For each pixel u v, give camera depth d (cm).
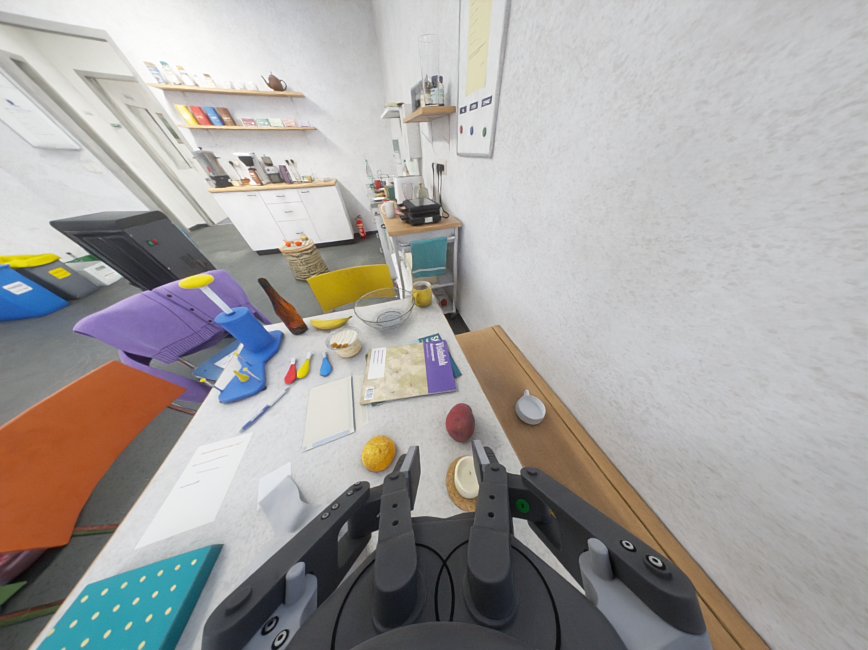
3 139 251.3
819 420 32.9
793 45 29.3
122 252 135.4
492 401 84.4
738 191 34.3
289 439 50.1
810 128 29.0
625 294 52.1
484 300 132.7
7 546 46.0
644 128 42.7
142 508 42.6
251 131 282.1
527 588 5.7
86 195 285.9
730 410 40.5
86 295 257.4
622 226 49.5
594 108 50.2
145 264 141.2
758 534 42.0
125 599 32.8
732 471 42.6
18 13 215.3
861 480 31.7
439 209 133.6
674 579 5.6
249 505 41.4
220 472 45.9
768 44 30.7
